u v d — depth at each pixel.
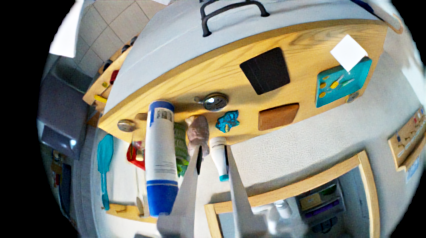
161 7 0.760
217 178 0.510
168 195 0.187
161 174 0.200
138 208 0.466
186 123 0.365
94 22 0.567
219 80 0.271
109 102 0.311
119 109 0.263
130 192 0.586
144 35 0.490
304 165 0.440
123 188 0.611
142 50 0.387
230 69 0.254
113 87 0.346
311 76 0.307
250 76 0.274
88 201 0.978
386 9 0.258
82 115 0.741
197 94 0.290
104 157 0.659
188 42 0.288
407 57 0.292
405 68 0.350
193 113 0.338
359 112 0.441
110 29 0.713
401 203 0.180
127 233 0.470
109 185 0.655
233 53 0.227
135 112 0.286
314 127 0.485
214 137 0.455
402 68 0.381
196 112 0.337
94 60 0.854
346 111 0.464
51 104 0.427
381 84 0.438
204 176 0.527
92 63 0.865
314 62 0.270
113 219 0.531
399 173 0.255
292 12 0.242
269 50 0.231
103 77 0.642
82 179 1.053
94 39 0.694
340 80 0.333
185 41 0.296
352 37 0.210
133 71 0.329
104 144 0.714
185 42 0.293
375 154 0.349
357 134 0.412
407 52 0.274
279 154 0.485
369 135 0.389
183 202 0.069
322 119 0.487
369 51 0.244
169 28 0.396
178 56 0.271
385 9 0.268
